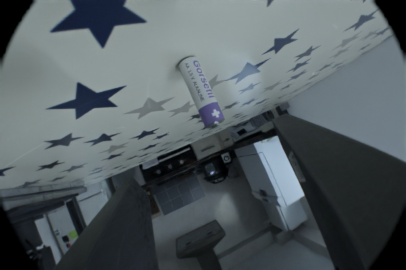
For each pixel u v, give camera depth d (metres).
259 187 1.794
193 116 0.302
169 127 0.305
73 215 0.601
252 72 0.213
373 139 0.469
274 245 2.382
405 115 0.360
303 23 0.142
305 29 0.155
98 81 0.106
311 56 0.248
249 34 0.128
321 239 1.824
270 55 0.184
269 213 2.363
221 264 2.299
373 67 0.401
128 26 0.078
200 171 2.616
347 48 0.287
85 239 0.050
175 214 2.469
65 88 0.097
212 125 0.120
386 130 0.423
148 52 0.102
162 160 1.944
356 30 0.210
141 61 0.107
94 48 0.081
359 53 0.379
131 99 0.149
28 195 0.266
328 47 0.238
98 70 0.097
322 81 0.567
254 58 0.175
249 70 0.202
